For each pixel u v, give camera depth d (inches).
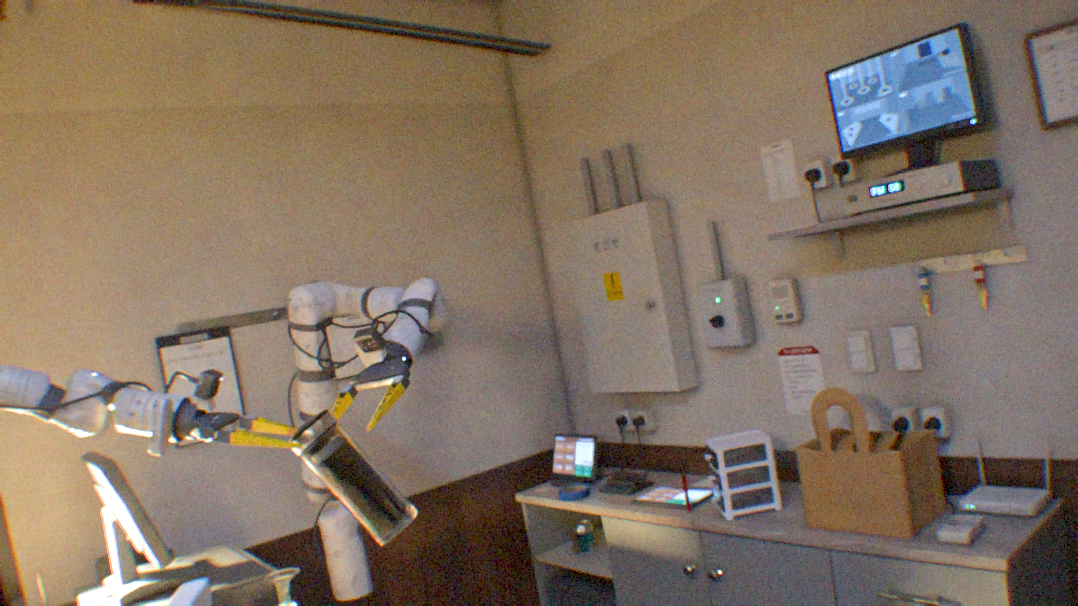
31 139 84.36
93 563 84.27
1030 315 70.69
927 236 77.71
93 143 88.49
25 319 82.59
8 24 83.47
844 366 87.65
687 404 107.56
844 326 86.91
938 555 65.39
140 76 92.33
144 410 47.31
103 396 47.52
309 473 69.98
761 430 98.27
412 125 115.06
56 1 86.84
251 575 69.66
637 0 103.05
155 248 91.91
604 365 113.19
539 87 121.44
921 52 68.94
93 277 87.37
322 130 106.41
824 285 88.15
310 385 67.91
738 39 91.78
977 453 76.66
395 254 111.47
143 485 88.52
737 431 101.35
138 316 90.05
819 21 83.14
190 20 96.56
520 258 124.67
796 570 77.92
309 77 105.90
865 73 73.86
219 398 94.03
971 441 77.01
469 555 114.15
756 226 94.24
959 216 74.76
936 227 76.81
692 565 89.32
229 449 95.01
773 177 91.19
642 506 97.59
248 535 95.29
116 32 90.90
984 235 73.08
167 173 93.48
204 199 95.98
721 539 85.41
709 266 100.91
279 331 100.32
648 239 102.67
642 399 114.35
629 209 104.50
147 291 90.92
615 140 110.51
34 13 85.27
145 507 88.38
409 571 108.05
